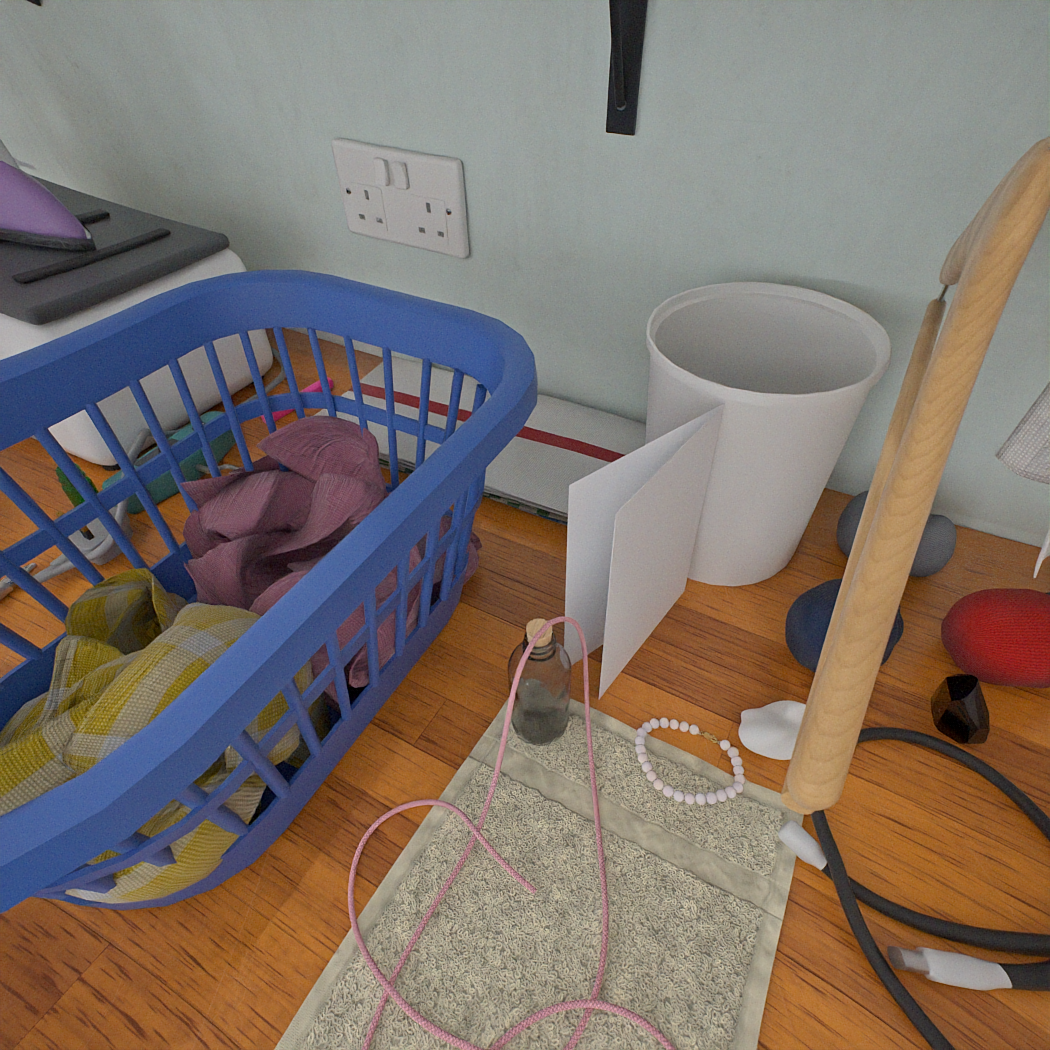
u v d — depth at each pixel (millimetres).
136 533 619
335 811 433
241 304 528
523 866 404
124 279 619
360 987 364
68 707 418
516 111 581
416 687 497
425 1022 351
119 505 556
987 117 451
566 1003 353
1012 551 587
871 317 489
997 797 438
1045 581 563
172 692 343
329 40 629
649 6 495
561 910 387
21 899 231
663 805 428
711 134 520
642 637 514
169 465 517
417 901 391
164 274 647
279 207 776
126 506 558
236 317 530
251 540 501
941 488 599
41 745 379
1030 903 400
